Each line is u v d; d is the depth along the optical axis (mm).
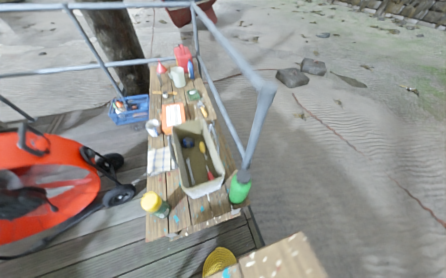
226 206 724
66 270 920
